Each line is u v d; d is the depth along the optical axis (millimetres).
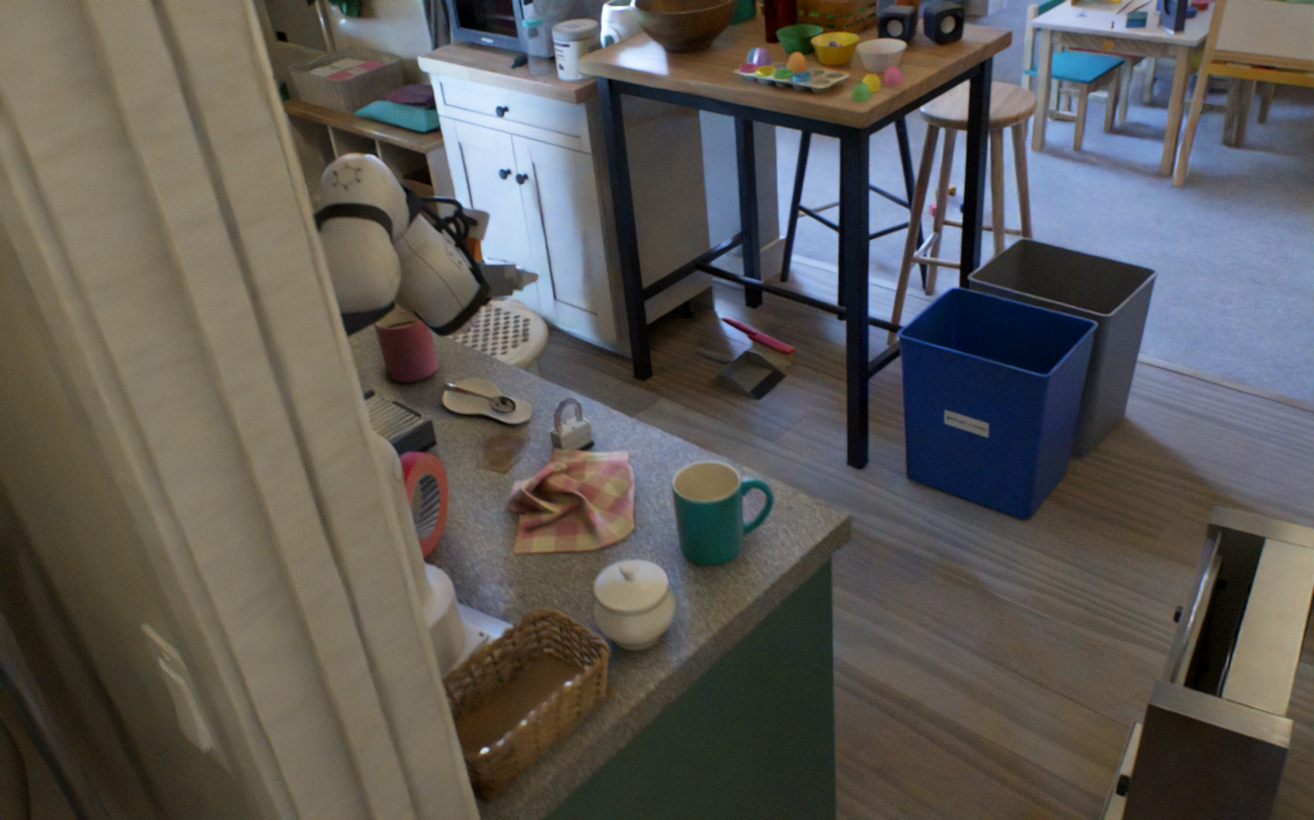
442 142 3996
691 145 3412
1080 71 4441
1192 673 1934
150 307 598
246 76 597
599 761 1168
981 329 2852
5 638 844
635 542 1396
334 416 705
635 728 1198
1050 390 2534
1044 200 4180
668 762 1269
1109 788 2111
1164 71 5149
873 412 3176
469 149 3512
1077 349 2589
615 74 2864
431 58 3376
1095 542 2657
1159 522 2692
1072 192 4212
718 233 3811
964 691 2331
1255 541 1916
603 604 1213
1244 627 1743
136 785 1254
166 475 635
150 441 622
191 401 632
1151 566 2574
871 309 3648
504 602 1330
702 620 1274
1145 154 4426
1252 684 1653
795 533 1381
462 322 1355
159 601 714
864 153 2524
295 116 4544
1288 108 4658
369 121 4211
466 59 3333
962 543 2698
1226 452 2882
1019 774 2154
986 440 2684
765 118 2656
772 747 1444
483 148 3448
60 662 1212
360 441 725
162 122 561
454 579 1372
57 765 908
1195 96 4037
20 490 924
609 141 3039
